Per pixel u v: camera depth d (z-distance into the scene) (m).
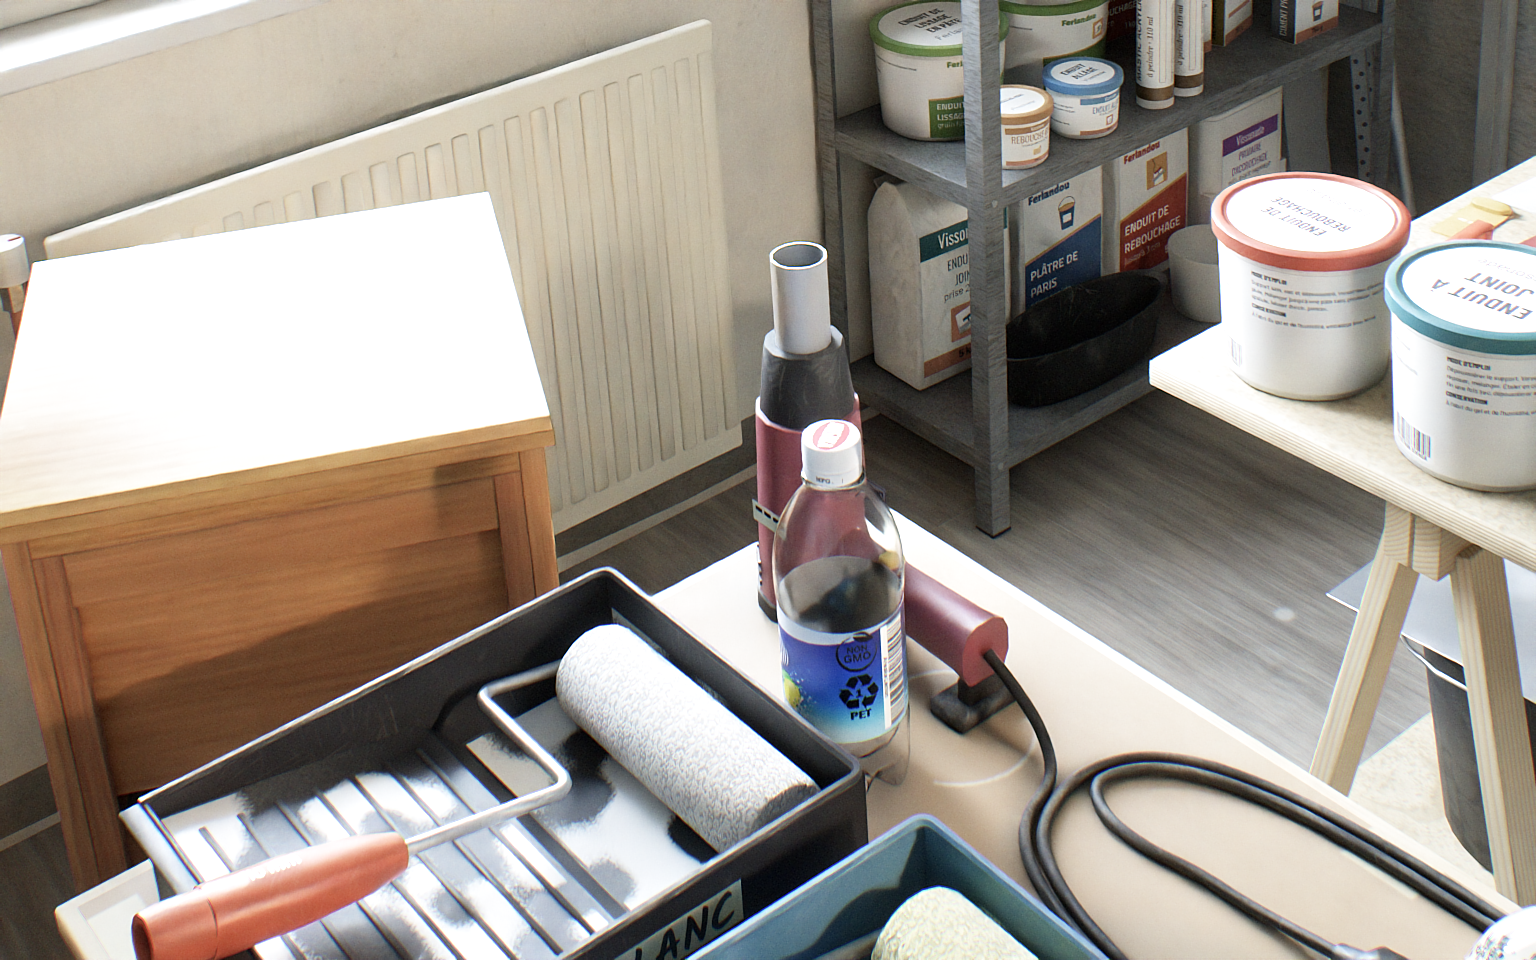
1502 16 3.200
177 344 1.423
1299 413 1.520
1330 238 1.505
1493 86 3.244
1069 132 2.666
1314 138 3.285
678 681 1.154
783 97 2.736
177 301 1.483
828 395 1.240
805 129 2.775
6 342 2.135
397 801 1.109
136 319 1.461
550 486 2.496
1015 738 1.180
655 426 2.585
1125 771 1.140
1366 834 1.084
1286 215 1.545
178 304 1.479
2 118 2.075
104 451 1.297
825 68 2.721
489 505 1.323
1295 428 1.501
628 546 2.734
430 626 1.361
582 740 1.198
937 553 1.351
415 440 1.288
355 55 2.313
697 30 2.474
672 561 2.696
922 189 2.768
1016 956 0.950
